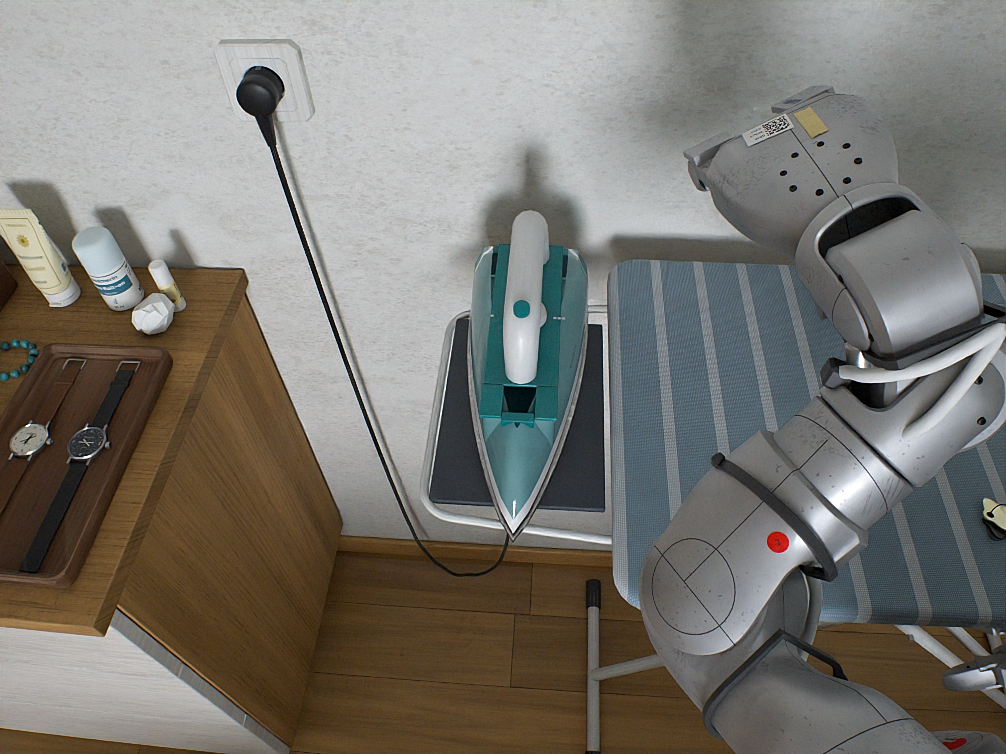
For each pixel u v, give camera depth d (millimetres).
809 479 307
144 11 635
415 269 865
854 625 1377
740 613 310
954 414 285
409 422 1124
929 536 555
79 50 668
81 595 622
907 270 274
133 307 844
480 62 653
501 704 1305
